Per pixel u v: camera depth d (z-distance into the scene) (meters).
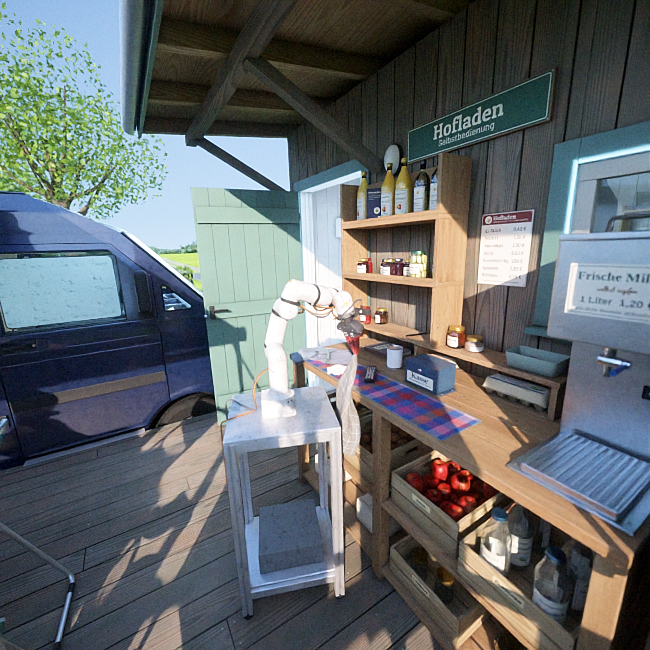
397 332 1.828
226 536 1.783
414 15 1.569
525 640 0.912
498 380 1.348
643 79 0.968
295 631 1.332
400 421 1.199
